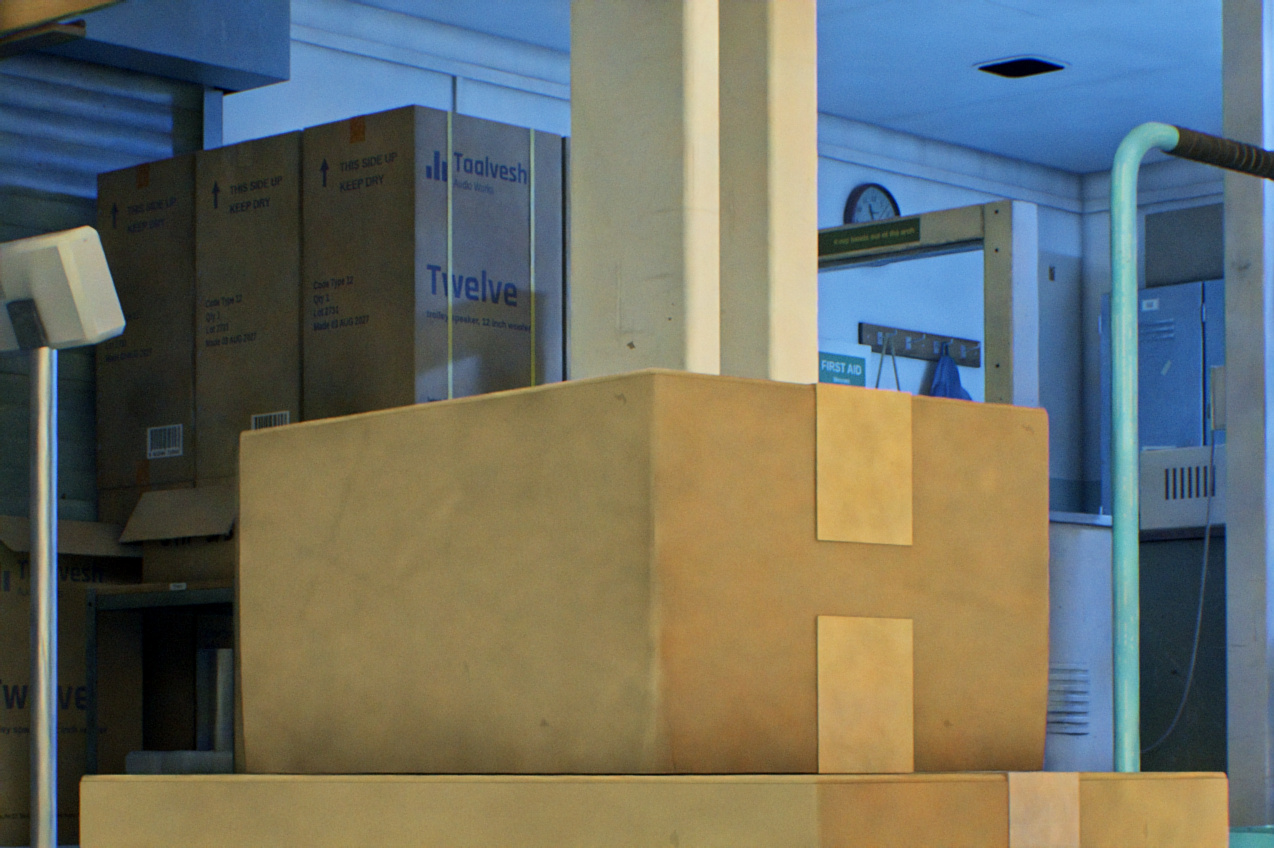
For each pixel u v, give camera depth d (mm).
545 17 8507
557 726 1089
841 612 1104
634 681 1056
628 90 1804
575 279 1833
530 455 1103
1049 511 6319
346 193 6847
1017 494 1163
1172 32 8704
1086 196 10800
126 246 7399
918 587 1129
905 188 10087
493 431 1120
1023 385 6342
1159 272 10149
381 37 8411
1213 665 6816
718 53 1664
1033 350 6369
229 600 6264
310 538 1212
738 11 1653
